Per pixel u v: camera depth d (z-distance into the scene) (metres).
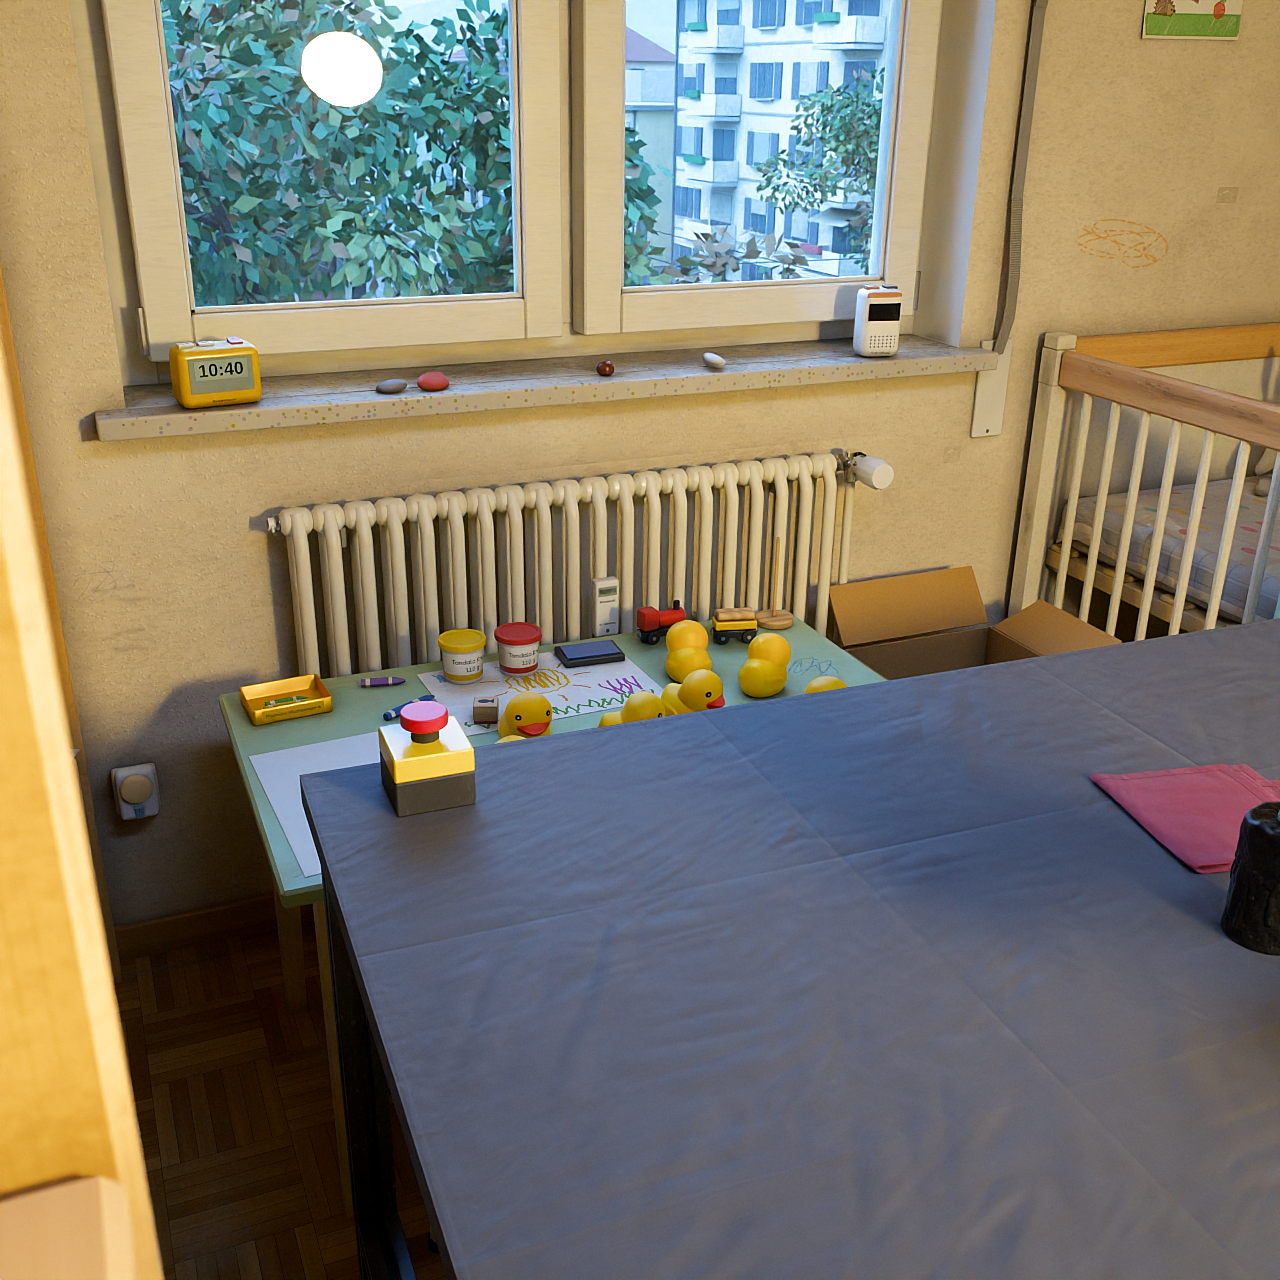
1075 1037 0.863
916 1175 0.752
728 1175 0.750
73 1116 0.251
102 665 1.894
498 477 2.029
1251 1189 0.745
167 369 1.915
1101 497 2.260
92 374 1.748
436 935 0.956
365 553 1.882
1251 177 2.393
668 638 1.856
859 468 2.143
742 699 1.806
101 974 0.246
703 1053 0.843
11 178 1.630
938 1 2.116
